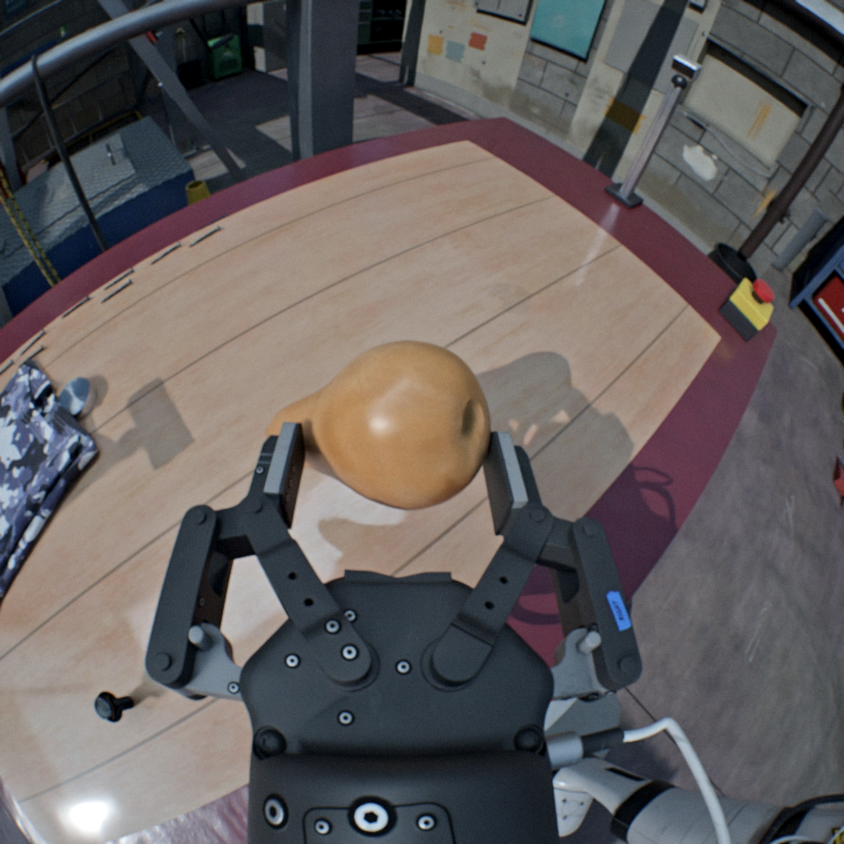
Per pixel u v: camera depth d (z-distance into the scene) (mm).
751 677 869
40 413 304
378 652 93
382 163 548
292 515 143
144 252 422
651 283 495
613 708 594
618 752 774
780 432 1346
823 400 1519
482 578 106
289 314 392
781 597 1005
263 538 113
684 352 442
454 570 301
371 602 103
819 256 1804
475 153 599
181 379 345
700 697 846
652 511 344
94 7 1138
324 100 585
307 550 294
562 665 98
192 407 334
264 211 467
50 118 281
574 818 256
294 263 426
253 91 2299
